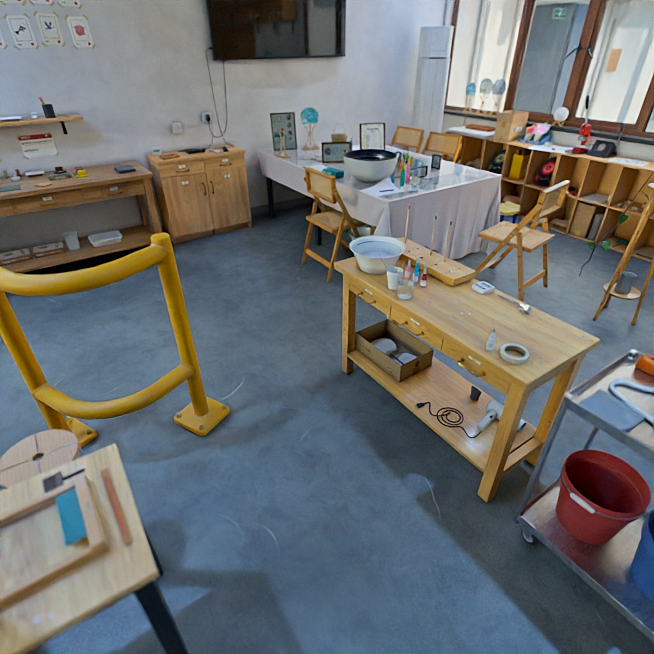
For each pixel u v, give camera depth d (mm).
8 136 3602
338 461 2160
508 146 4861
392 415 2422
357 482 2057
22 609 969
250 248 4389
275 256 4222
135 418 2417
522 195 4912
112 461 1310
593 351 2904
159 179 4145
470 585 1665
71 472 1277
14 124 3434
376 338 2748
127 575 1029
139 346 2989
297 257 4199
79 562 1043
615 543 1671
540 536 1680
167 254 1849
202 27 4013
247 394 2575
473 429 2107
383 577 1692
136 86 3939
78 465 1298
